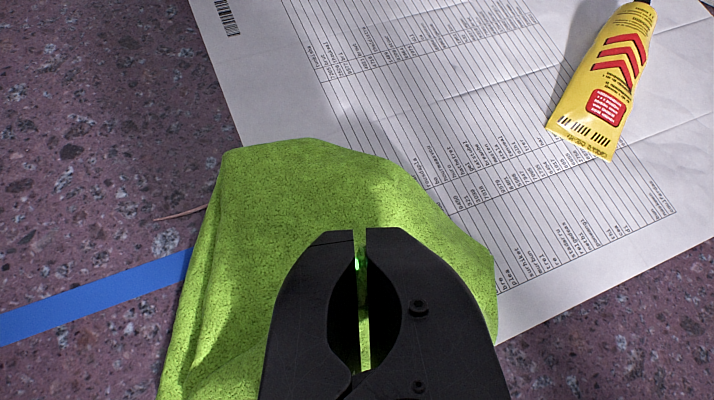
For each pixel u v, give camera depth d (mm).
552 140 301
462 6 343
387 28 325
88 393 209
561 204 282
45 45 284
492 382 108
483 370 111
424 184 276
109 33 294
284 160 244
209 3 314
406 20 330
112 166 256
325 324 126
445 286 138
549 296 256
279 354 117
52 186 247
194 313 221
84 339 218
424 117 296
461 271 224
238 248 225
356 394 107
